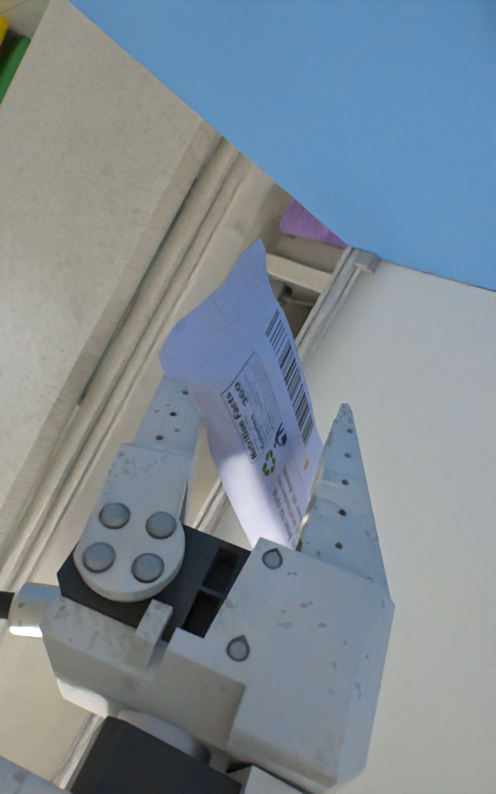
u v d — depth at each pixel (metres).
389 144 0.340
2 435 1.026
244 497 0.158
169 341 0.124
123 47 0.411
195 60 0.368
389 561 0.497
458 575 0.453
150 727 0.101
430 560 0.473
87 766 0.093
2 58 3.520
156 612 0.108
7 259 1.230
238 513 0.165
